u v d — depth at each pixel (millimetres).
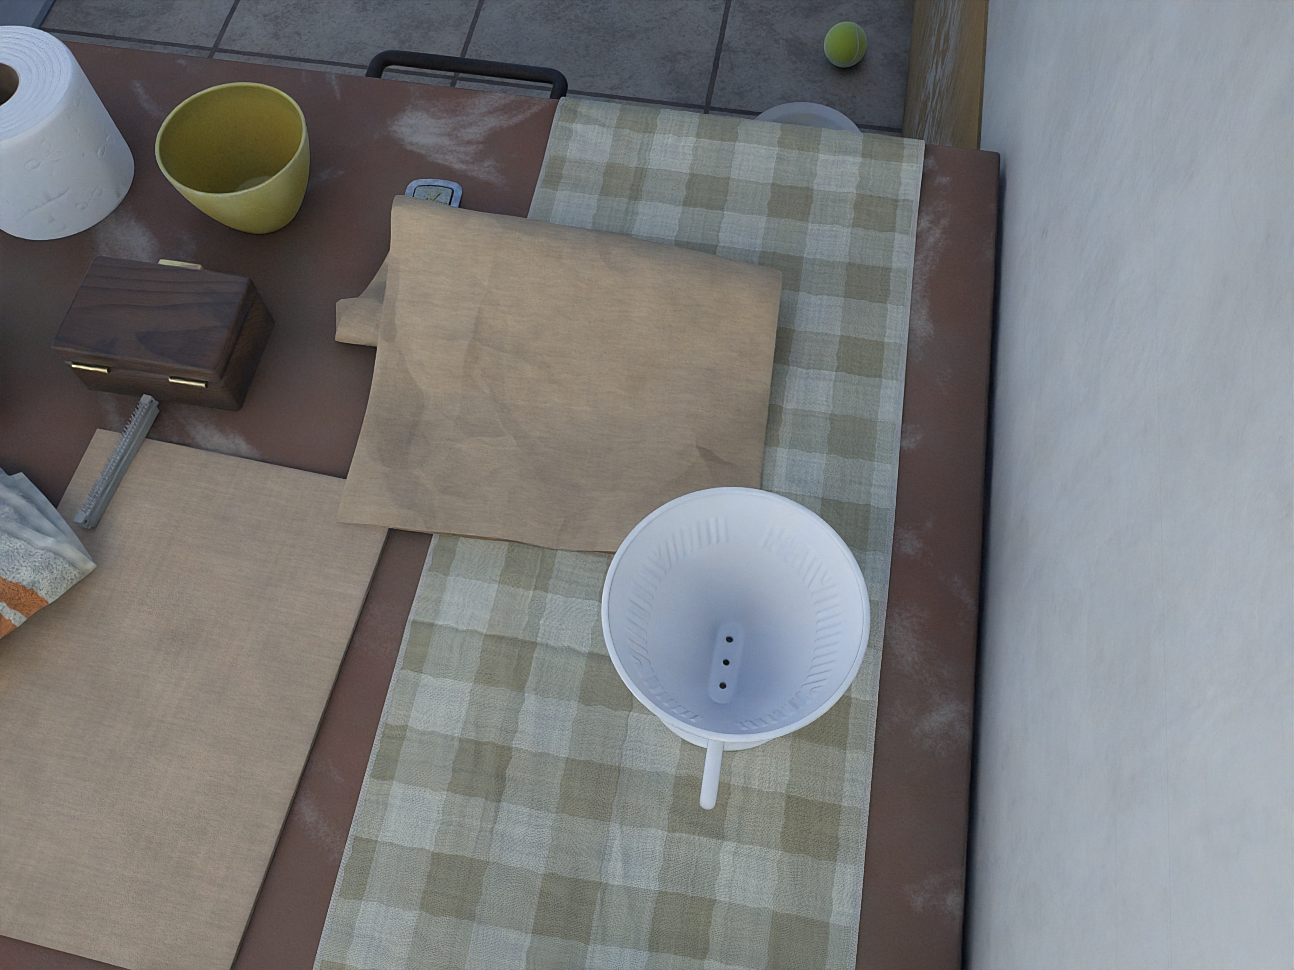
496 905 597
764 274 724
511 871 605
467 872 605
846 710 639
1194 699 362
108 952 588
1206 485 378
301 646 661
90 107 765
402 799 623
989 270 776
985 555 697
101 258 733
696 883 600
